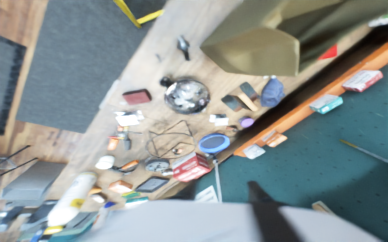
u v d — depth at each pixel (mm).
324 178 407
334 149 426
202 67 444
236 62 311
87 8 839
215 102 554
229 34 224
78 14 847
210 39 322
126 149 591
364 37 510
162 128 583
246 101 498
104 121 494
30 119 1213
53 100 1151
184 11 338
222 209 54
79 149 555
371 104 420
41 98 1119
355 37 501
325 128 476
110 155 620
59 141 1440
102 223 856
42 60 957
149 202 61
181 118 570
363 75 426
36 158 1505
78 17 856
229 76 489
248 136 712
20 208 677
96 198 798
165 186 955
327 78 566
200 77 466
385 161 329
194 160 698
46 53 937
